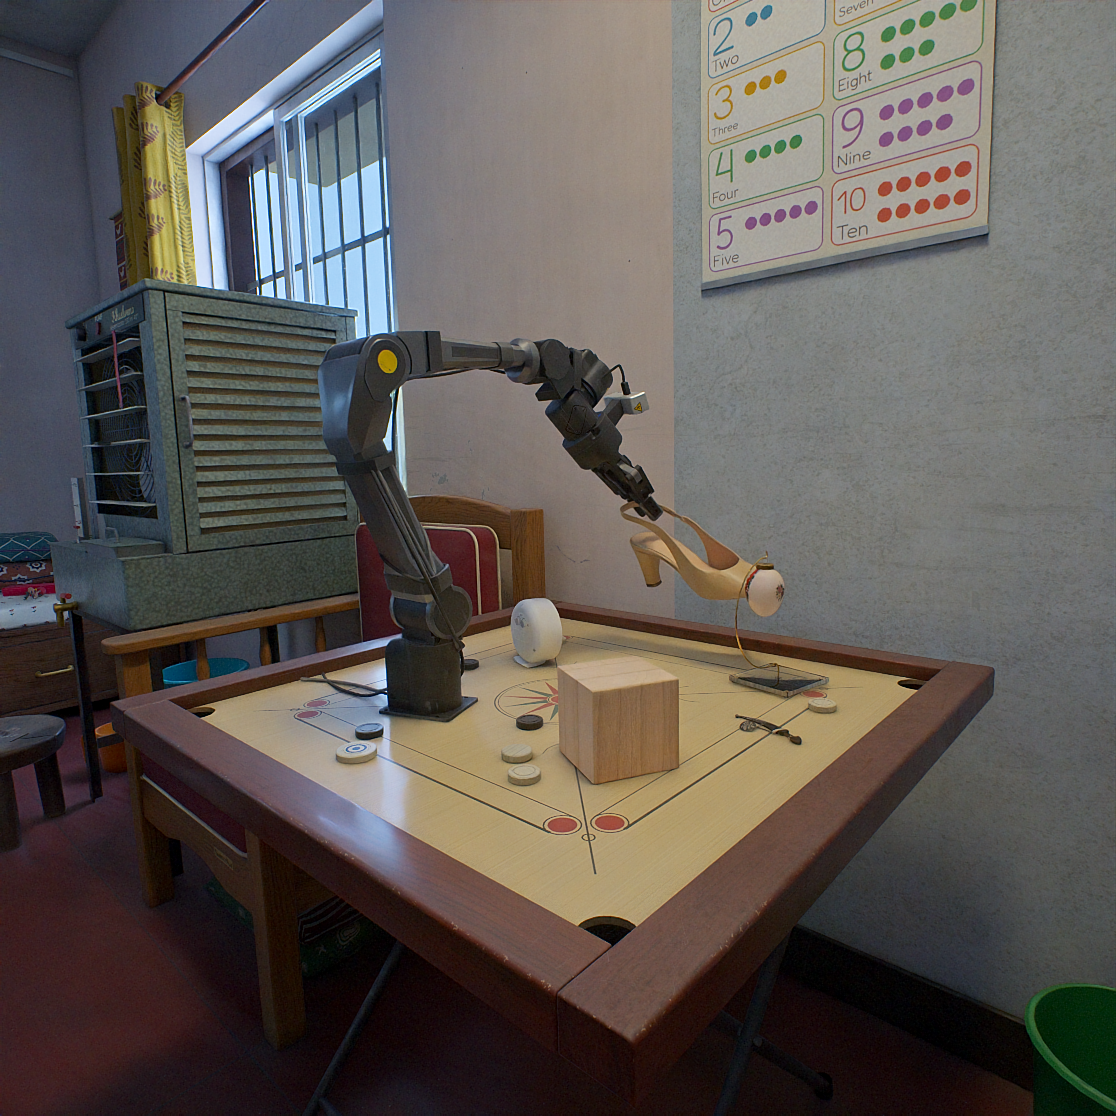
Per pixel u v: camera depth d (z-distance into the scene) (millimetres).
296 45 1945
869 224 1019
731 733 766
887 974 1117
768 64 1084
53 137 3067
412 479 1815
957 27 915
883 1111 976
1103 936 928
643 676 681
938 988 1068
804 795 583
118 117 2423
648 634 1200
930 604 1026
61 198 3105
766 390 1155
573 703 687
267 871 1067
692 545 1282
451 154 1584
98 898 1515
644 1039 349
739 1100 1001
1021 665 957
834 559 1112
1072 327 878
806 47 1044
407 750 744
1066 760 934
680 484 1284
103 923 1430
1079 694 917
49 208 3076
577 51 1326
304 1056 1096
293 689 956
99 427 1903
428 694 835
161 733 759
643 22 1227
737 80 1119
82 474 3240
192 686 918
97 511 1875
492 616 1283
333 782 673
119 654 1381
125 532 1742
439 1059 1084
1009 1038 1008
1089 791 921
